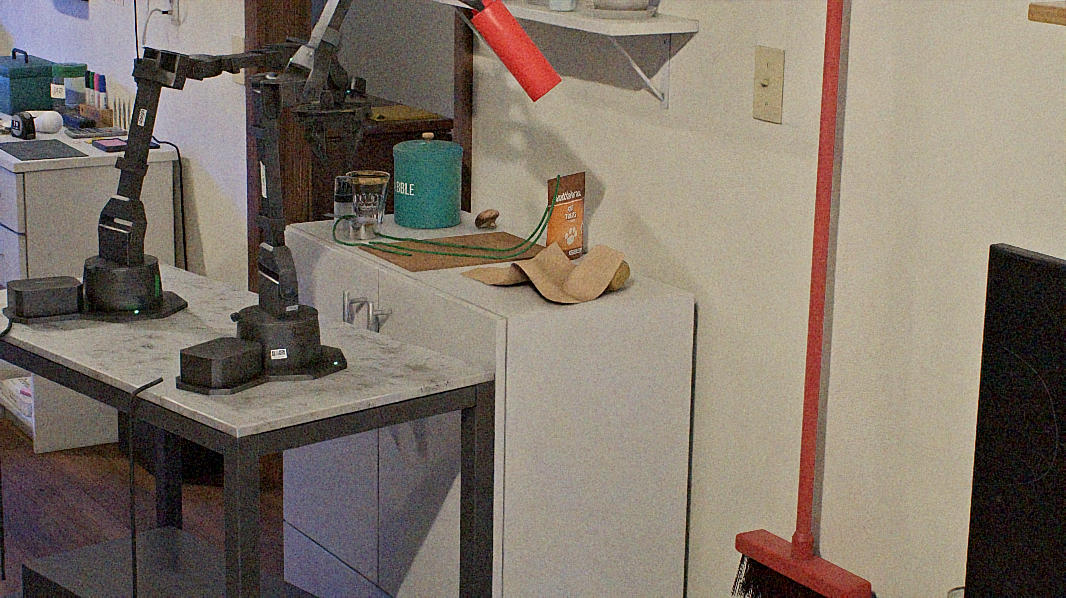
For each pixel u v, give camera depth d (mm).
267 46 3727
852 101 3059
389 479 3599
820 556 3242
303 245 3798
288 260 3168
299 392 3090
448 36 5456
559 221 3583
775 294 3268
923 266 2965
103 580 3583
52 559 3675
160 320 3488
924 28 2910
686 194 3445
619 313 3338
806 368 3122
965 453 2933
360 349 3333
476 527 3265
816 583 3126
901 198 2990
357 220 3802
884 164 3014
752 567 3310
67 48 5998
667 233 3504
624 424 3391
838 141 3096
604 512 3408
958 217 2893
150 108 3513
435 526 3470
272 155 3140
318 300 3769
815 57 3121
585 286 3380
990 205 2836
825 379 3184
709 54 3348
